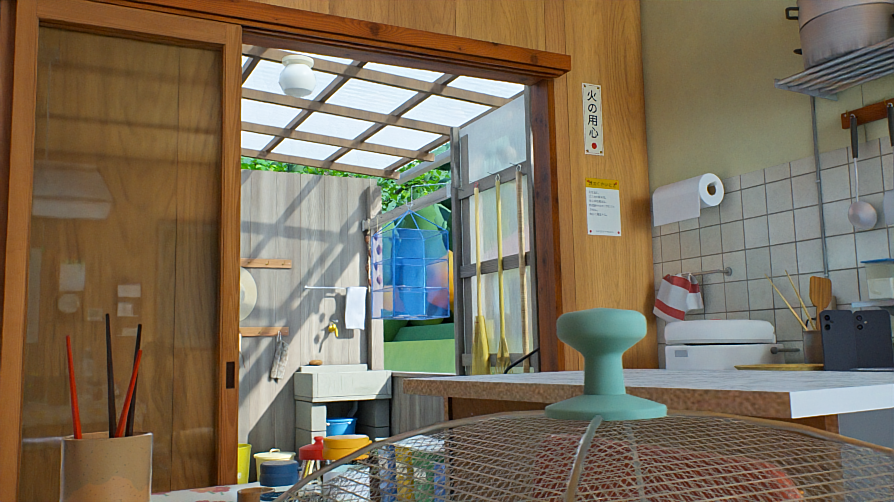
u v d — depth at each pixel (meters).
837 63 2.091
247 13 2.378
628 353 2.952
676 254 2.943
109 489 0.749
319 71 4.100
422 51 2.633
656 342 3.016
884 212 2.169
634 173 3.068
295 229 5.860
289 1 2.536
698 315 2.833
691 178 2.741
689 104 2.911
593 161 2.988
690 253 2.879
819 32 2.104
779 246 2.530
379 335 5.951
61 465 0.764
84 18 2.189
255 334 5.626
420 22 2.735
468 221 4.614
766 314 2.566
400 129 5.392
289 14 2.435
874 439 0.969
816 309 2.251
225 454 2.211
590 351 0.268
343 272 5.981
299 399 5.569
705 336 2.300
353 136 5.590
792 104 2.506
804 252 2.446
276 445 5.613
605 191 2.994
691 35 2.915
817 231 2.408
